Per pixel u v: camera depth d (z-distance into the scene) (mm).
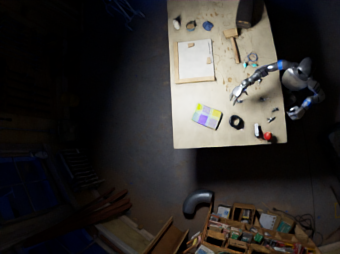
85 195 2705
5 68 1964
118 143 2936
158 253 2048
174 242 2317
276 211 2277
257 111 1659
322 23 2275
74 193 2543
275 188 2312
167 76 2820
